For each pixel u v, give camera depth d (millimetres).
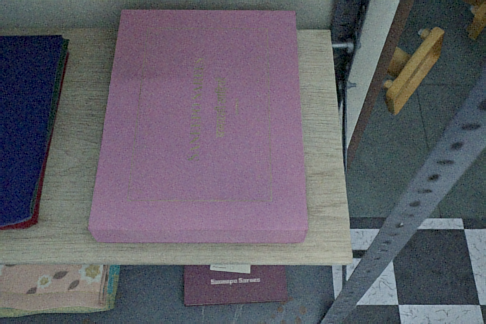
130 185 608
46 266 944
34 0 770
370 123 1886
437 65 2014
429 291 1599
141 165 621
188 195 603
